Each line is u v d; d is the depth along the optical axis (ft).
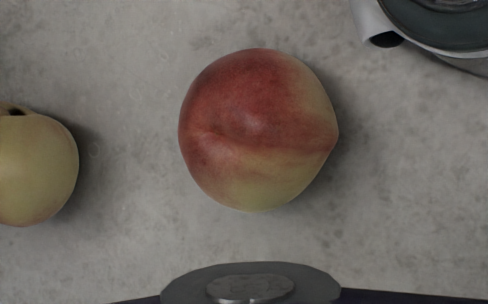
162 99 1.454
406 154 1.238
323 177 1.308
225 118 1.111
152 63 1.461
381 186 1.260
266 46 1.347
